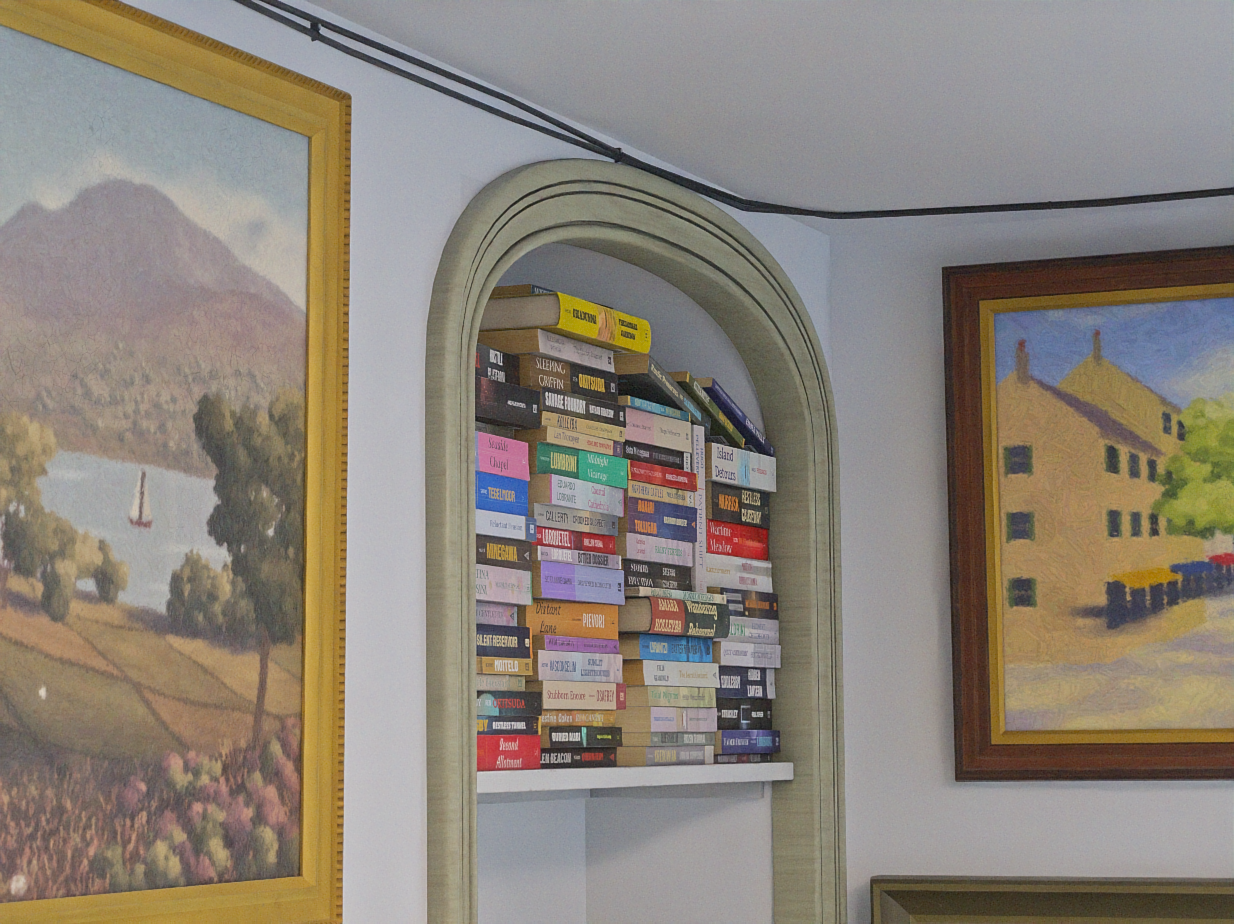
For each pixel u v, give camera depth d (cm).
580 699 314.5
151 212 232.7
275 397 249.3
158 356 232.9
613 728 322.7
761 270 356.1
